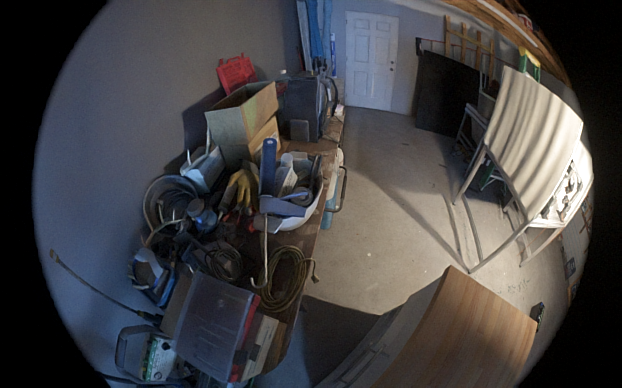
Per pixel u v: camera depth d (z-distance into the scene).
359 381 0.329
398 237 1.490
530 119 0.444
